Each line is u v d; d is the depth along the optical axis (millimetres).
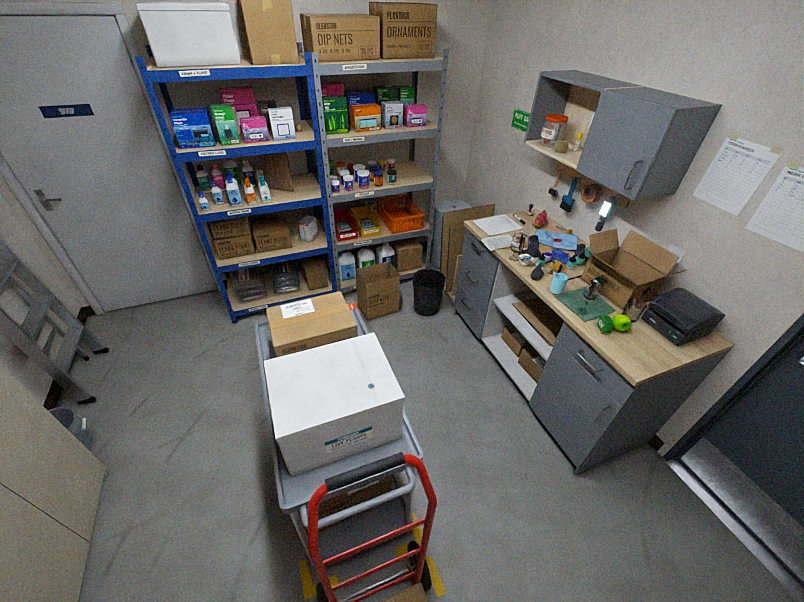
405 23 2294
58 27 2056
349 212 3152
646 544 1903
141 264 3007
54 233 2651
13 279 2216
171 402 2485
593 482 2138
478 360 2822
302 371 1339
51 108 2244
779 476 1768
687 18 1644
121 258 2922
